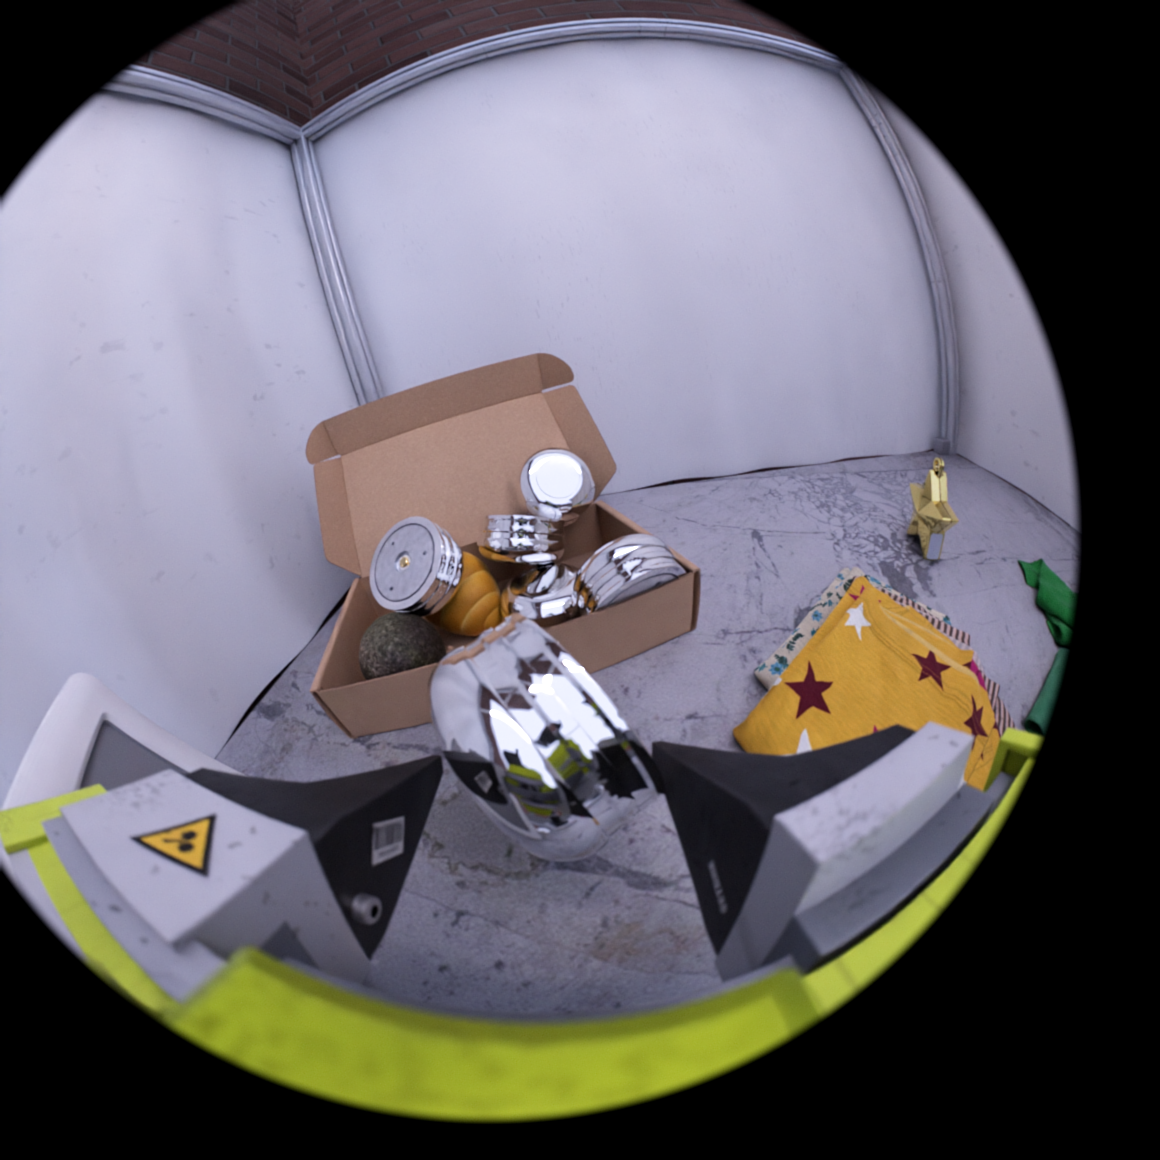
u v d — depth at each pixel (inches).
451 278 15.85
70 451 4.84
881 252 6.28
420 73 7.43
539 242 13.66
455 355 18.03
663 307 14.04
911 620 4.10
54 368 3.74
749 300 12.20
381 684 7.58
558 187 11.89
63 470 4.63
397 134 11.09
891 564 6.53
